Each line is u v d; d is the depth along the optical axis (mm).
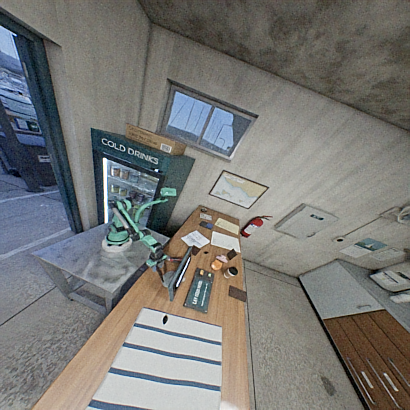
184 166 1154
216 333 551
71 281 1137
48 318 911
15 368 716
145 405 355
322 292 1735
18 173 2014
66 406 320
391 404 952
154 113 1196
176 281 514
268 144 1173
